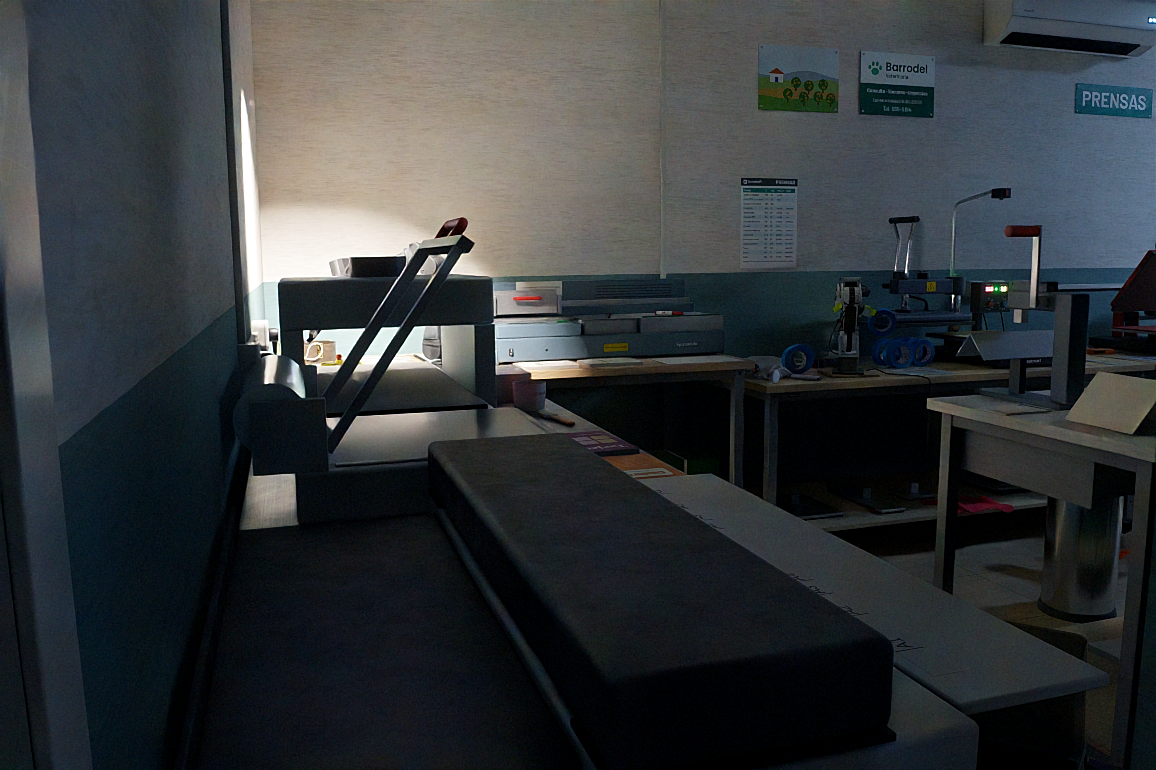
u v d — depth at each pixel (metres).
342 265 3.029
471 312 2.142
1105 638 2.682
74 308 0.473
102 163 0.563
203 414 1.102
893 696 0.744
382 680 0.820
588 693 0.656
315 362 3.623
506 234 4.063
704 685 0.621
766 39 4.290
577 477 1.167
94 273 0.526
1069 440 2.114
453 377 2.461
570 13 4.012
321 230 3.837
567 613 0.725
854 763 0.667
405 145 3.888
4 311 0.331
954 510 2.597
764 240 4.422
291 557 1.164
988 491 4.366
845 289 3.785
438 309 2.119
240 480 1.703
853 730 0.664
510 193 4.043
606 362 3.463
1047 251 4.917
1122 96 4.927
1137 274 4.580
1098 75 4.867
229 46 1.771
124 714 0.535
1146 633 1.931
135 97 0.701
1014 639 0.848
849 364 3.859
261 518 1.469
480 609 0.986
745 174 4.350
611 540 0.907
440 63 3.883
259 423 1.356
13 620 0.345
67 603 0.393
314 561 1.148
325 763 0.683
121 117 0.636
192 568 0.906
